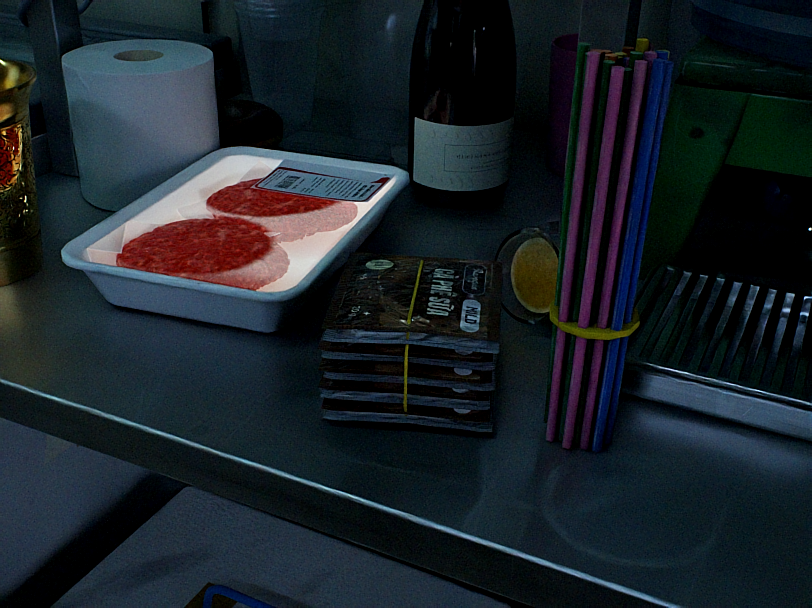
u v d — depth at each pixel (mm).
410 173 812
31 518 964
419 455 499
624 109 422
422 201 814
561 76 830
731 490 479
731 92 617
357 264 561
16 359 576
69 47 805
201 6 1102
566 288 466
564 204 464
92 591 929
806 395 549
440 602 924
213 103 786
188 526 1013
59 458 981
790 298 630
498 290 534
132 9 1159
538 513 460
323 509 480
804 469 495
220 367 572
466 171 780
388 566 966
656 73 409
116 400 539
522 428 522
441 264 559
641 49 435
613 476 487
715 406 527
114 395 544
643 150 425
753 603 412
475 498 469
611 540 445
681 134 640
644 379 539
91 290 657
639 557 435
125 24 1129
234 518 1026
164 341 598
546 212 797
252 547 987
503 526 452
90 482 1035
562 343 481
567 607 436
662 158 651
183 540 994
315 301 649
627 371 542
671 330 573
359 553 982
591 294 462
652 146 433
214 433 513
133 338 601
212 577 948
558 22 939
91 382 555
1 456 907
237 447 502
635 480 484
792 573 428
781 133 615
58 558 1015
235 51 1119
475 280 543
